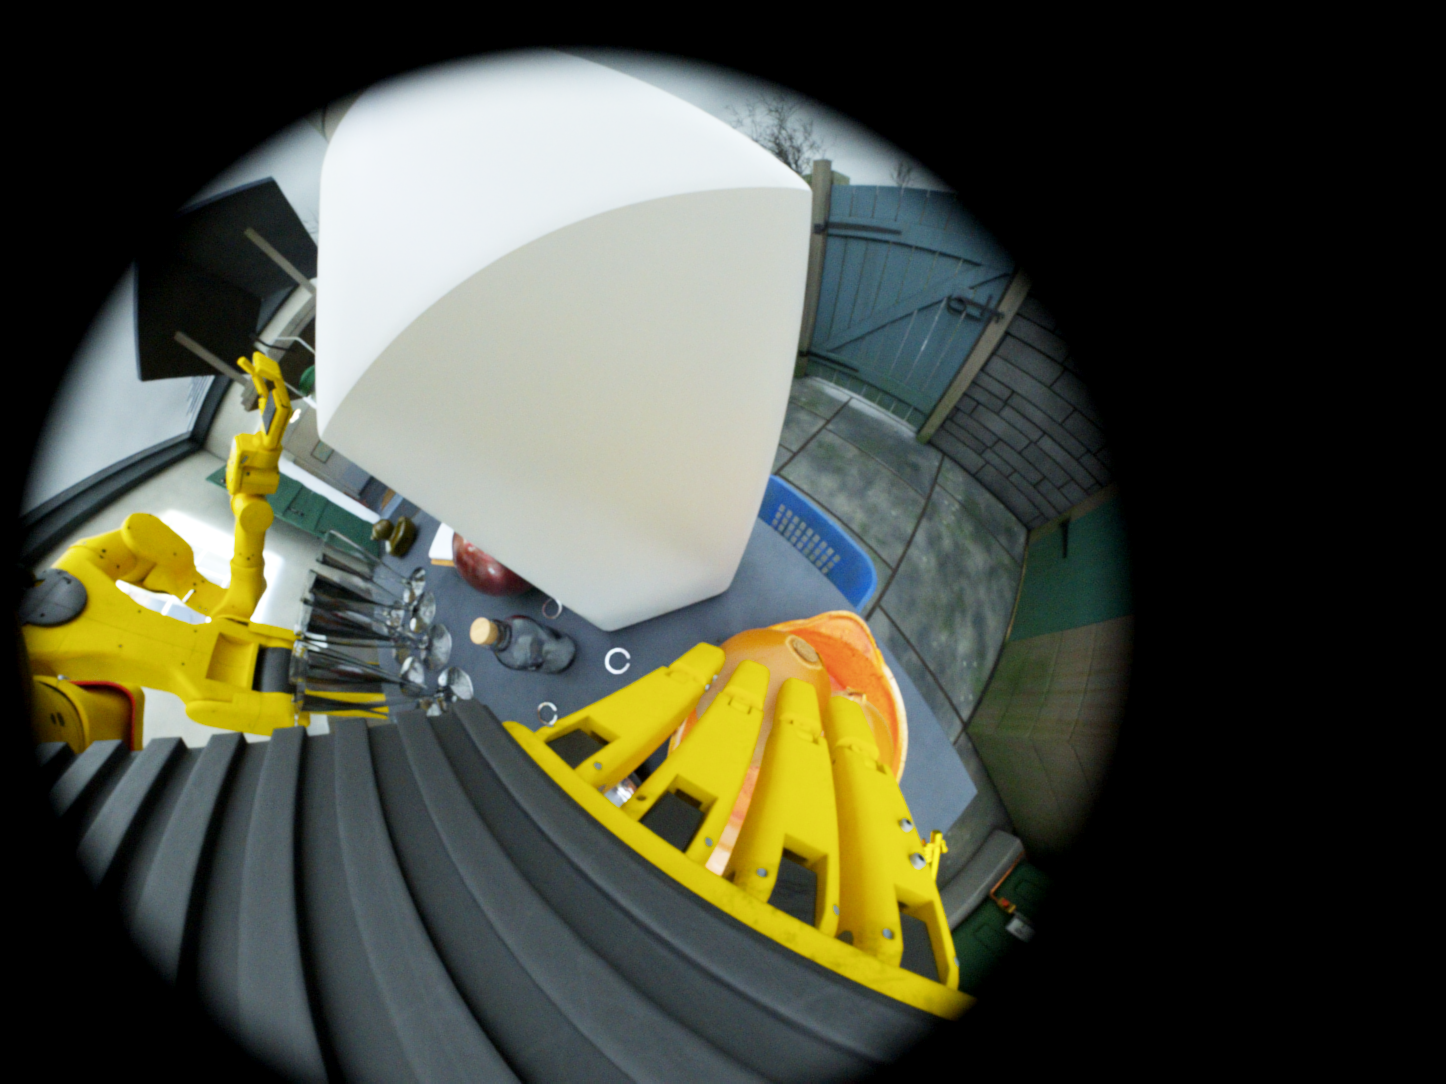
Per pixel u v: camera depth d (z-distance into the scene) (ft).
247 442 0.488
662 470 0.202
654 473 0.205
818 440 2.634
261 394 0.444
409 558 1.332
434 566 1.163
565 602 0.447
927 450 1.459
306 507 5.045
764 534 0.587
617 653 0.671
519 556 0.286
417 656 1.021
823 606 0.467
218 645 0.585
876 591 1.865
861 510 2.131
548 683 0.724
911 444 1.657
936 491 1.389
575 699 0.678
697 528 0.299
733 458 0.191
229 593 0.742
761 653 0.291
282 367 0.512
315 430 9.182
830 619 0.370
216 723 0.462
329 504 6.231
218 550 2.403
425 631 1.042
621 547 0.312
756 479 0.219
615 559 0.336
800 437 2.802
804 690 0.194
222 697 0.501
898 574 1.715
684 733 0.453
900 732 0.221
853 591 1.642
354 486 14.054
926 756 0.201
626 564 0.354
